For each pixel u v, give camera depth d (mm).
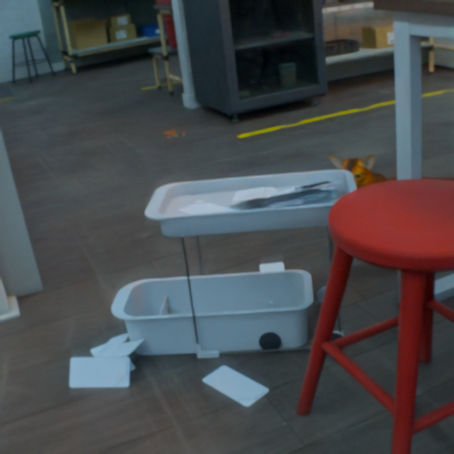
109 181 2625
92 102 4282
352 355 1337
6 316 1643
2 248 1690
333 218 933
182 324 1380
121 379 1336
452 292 1492
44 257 1995
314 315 1502
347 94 3594
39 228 2232
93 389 1331
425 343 1238
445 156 2432
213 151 2839
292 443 1116
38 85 5366
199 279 1517
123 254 1946
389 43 3758
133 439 1173
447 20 1064
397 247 824
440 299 1483
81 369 1357
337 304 1039
